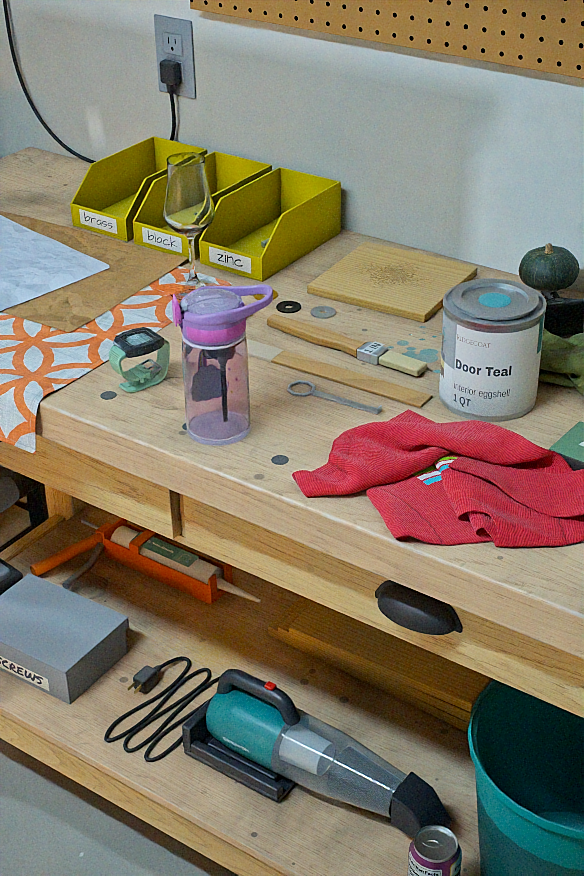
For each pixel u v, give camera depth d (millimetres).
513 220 1715
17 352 1577
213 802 1830
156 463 1408
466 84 1666
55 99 2105
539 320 1393
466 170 1723
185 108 1955
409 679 1958
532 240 1713
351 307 1670
